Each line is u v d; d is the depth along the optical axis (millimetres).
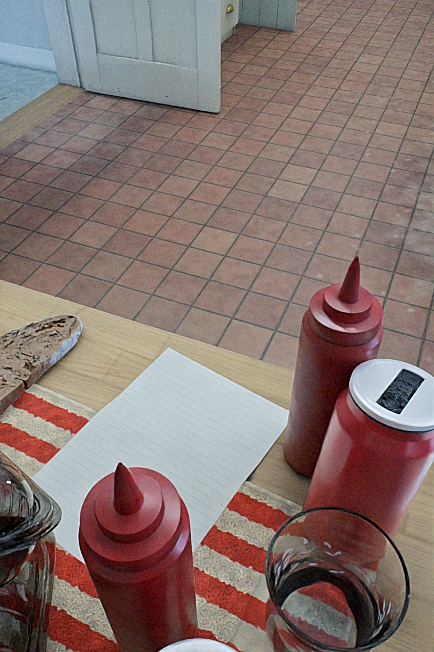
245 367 562
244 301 1965
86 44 2995
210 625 391
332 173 2576
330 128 2891
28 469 476
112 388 543
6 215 2330
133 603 279
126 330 598
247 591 407
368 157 2681
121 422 509
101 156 2679
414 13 4205
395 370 370
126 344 584
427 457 346
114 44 2952
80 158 2665
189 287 2017
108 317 612
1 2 3243
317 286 2023
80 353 575
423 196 2443
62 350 563
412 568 423
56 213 2342
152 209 2365
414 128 2894
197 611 397
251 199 2422
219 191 2466
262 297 1980
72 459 482
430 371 1743
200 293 1994
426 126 2910
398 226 2285
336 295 371
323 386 394
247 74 3383
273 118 2970
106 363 565
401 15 4172
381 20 4091
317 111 3030
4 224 2285
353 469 359
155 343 585
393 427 334
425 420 334
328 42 3770
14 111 3017
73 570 417
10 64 3479
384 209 2371
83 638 385
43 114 2993
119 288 2011
